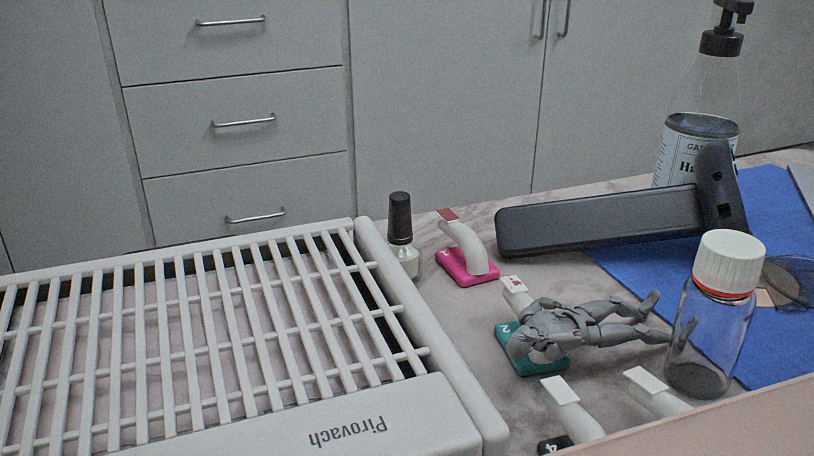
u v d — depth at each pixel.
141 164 1.530
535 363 0.433
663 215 0.533
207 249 0.432
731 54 0.539
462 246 0.527
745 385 0.423
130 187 1.546
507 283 0.472
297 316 0.370
